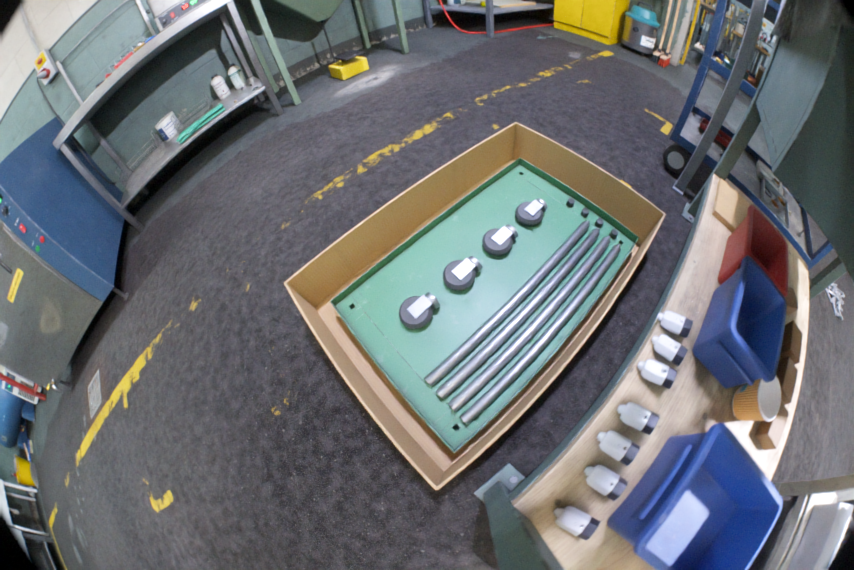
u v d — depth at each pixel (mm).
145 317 786
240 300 760
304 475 505
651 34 1338
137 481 445
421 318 592
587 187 731
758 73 348
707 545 160
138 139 1097
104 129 827
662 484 216
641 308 603
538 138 756
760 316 302
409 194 688
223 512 440
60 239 447
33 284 335
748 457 158
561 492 297
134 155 1041
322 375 625
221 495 467
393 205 675
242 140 1318
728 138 705
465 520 435
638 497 243
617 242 655
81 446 462
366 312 645
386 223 701
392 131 1077
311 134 1175
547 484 308
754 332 302
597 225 679
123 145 1020
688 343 364
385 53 1699
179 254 923
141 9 500
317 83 1560
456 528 427
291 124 1279
